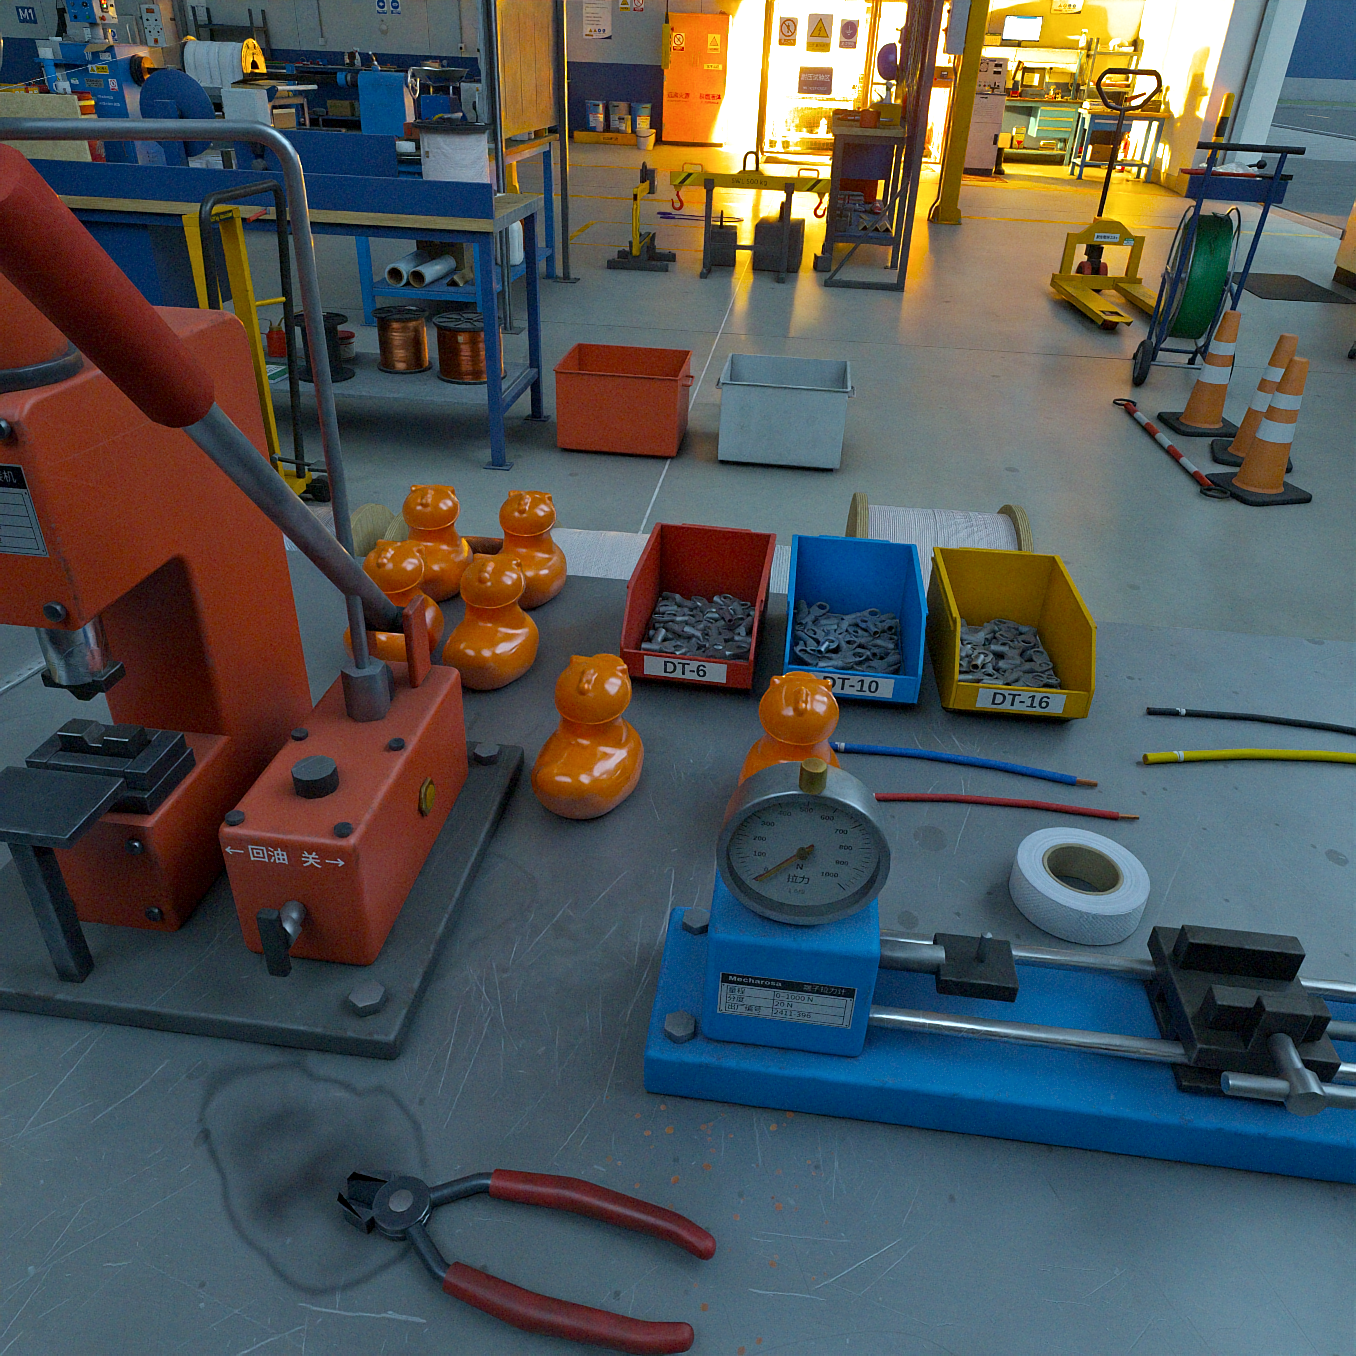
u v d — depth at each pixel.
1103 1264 0.434
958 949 0.496
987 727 0.778
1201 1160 0.470
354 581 0.535
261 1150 0.465
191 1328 0.400
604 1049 0.517
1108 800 0.706
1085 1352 0.404
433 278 5.335
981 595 0.891
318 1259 0.424
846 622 0.878
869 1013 0.480
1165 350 5.158
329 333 3.637
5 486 0.420
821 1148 0.475
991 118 12.867
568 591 0.946
